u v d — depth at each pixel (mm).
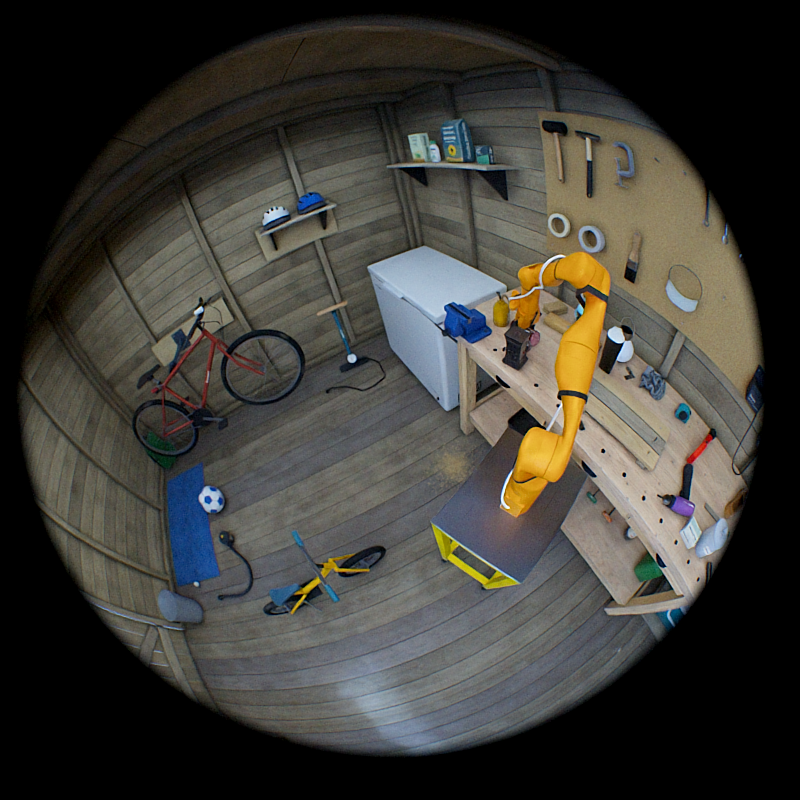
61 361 1040
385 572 1393
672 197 385
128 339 1618
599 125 446
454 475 1735
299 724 578
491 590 1188
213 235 1602
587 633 776
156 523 1666
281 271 2070
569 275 522
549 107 572
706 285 427
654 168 376
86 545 698
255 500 1855
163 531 1661
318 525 1665
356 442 2054
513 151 975
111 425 1617
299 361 2081
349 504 1738
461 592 1223
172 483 2051
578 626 839
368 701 770
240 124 890
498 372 1085
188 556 1529
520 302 949
